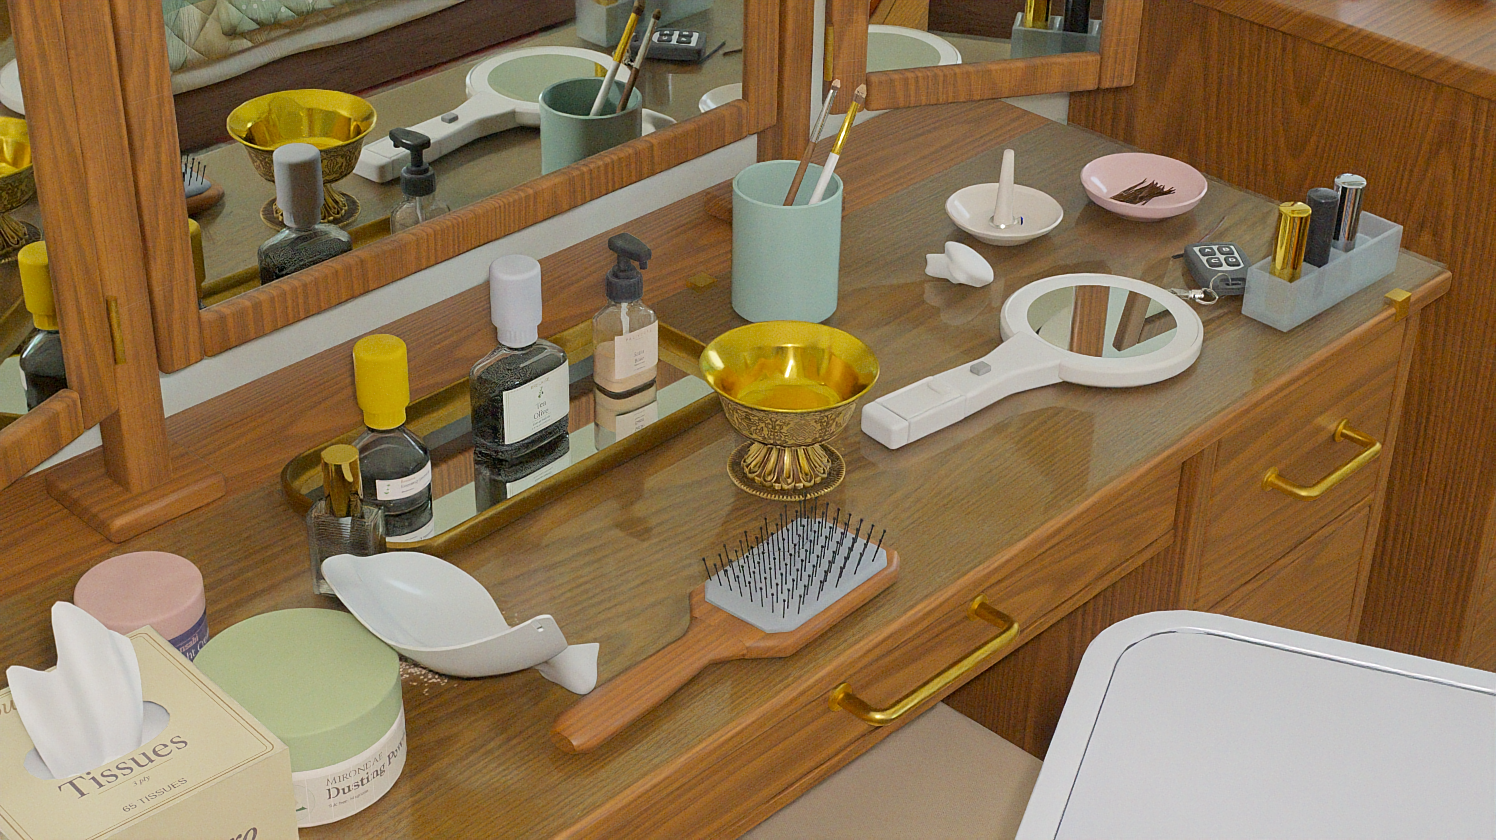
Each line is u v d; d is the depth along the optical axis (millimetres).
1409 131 1780
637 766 1140
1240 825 749
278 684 1088
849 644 1229
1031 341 1469
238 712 964
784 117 1603
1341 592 1724
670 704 1182
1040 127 1806
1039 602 1407
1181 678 814
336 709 1073
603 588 1267
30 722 930
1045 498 1354
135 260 1244
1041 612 1414
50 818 905
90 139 1194
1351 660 823
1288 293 1522
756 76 1566
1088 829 745
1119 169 1705
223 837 940
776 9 1555
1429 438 1872
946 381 1424
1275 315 1551
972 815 1540
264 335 1449
